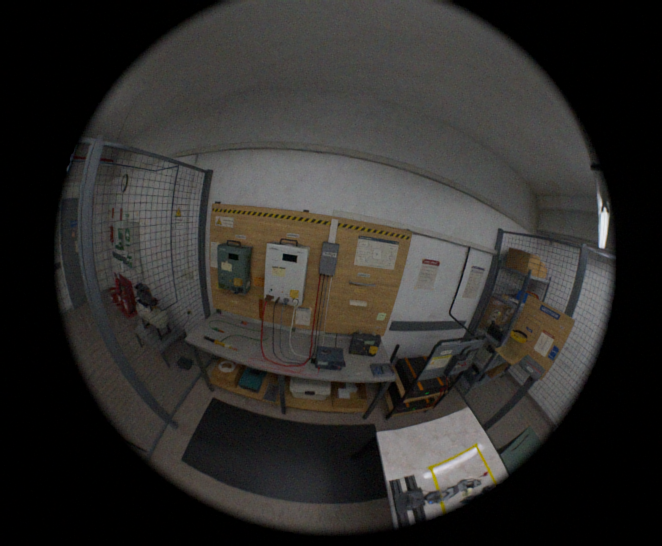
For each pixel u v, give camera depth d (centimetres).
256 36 32.2
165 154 104.5
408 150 118.3
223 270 113.2
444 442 41.9
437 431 52.2
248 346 109.5
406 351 160.8
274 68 72.0
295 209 127.0
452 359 91.9
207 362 131.5
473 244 131.1
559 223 87.9
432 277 142.3
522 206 128.7
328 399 126.4
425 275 141.5
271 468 49.4
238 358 94.4
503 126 67.3
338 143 116.6
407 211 129.6
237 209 117.8
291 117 109.5
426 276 141.8
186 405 74.1
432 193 126.5
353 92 104.1
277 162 118.3
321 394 117.0
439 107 91.5
